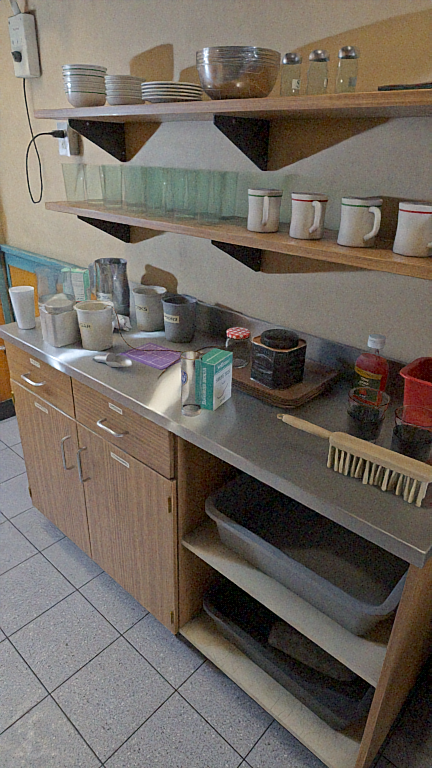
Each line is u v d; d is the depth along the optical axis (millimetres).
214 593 1485
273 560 1191
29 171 2173
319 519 1437
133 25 1507
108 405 1348
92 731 1349
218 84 1093
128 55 1560
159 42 1459
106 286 1729
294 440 1074
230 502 1371
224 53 1053
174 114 1188
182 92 1236
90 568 1869
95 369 1386
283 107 965
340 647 1072
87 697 1432
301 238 1100
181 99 1244
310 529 1398
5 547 1954
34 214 2258
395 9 1015
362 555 1313
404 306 1197
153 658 1547
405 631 936
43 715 1384
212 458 1347
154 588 1502
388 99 830
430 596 1048
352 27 1082
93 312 1442
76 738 1332
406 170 1097
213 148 1444
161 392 1267
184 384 1121
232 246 1337
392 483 908
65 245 2159
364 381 1207
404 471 871
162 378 1344
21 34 1825
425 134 1049
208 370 1143
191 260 1651
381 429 1037
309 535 1376
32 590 1770
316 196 1054
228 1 1266
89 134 1588
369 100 852
